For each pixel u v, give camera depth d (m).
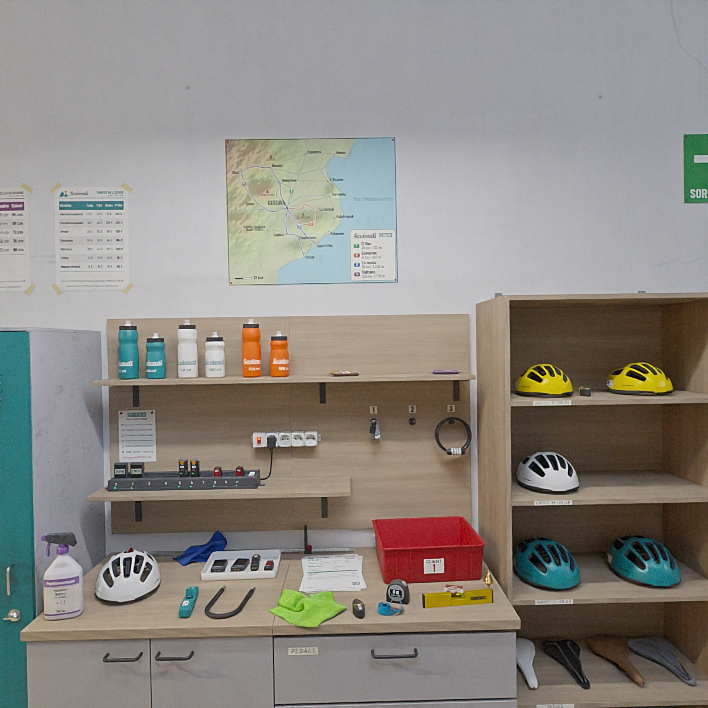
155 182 2.146
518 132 2.169
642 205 2.182
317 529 2.159
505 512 1.796
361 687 1.592
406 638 1.592
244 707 1.586
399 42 2.157
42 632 1.563
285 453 2.153
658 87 2.177
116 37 2.137
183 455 2.146
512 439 2.173
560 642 2.126
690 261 2.188
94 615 1.650
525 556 1.941
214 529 2.152
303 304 2.163
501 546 1.851
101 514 2.126
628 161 2.179
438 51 2.160
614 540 2.084
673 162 2.182
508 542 1.786
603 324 2.173
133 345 2.035
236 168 2.150
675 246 2.187
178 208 2.149
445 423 2.163
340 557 2.061
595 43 2.170
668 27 2.175
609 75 2.173
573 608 2.186
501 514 1.844
